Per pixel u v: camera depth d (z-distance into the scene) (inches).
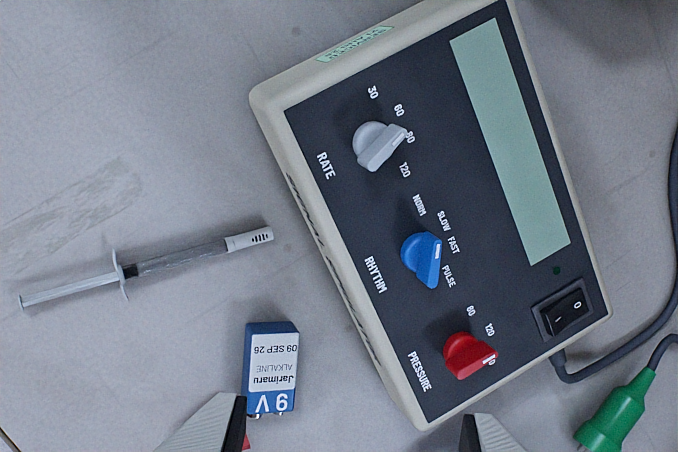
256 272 15.87
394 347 15.07
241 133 15.03
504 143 14.64
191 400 16.15
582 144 17.51
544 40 16.55
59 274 14.65
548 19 16.45
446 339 15.39
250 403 15.82
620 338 19.32
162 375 15.81
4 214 14.07
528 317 15.87
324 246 14.81
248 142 15.12
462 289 15.21
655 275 19.15
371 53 13.50
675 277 19.36
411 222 14.48
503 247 15.25
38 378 15.03
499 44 14.08
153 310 15.40
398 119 13.87
